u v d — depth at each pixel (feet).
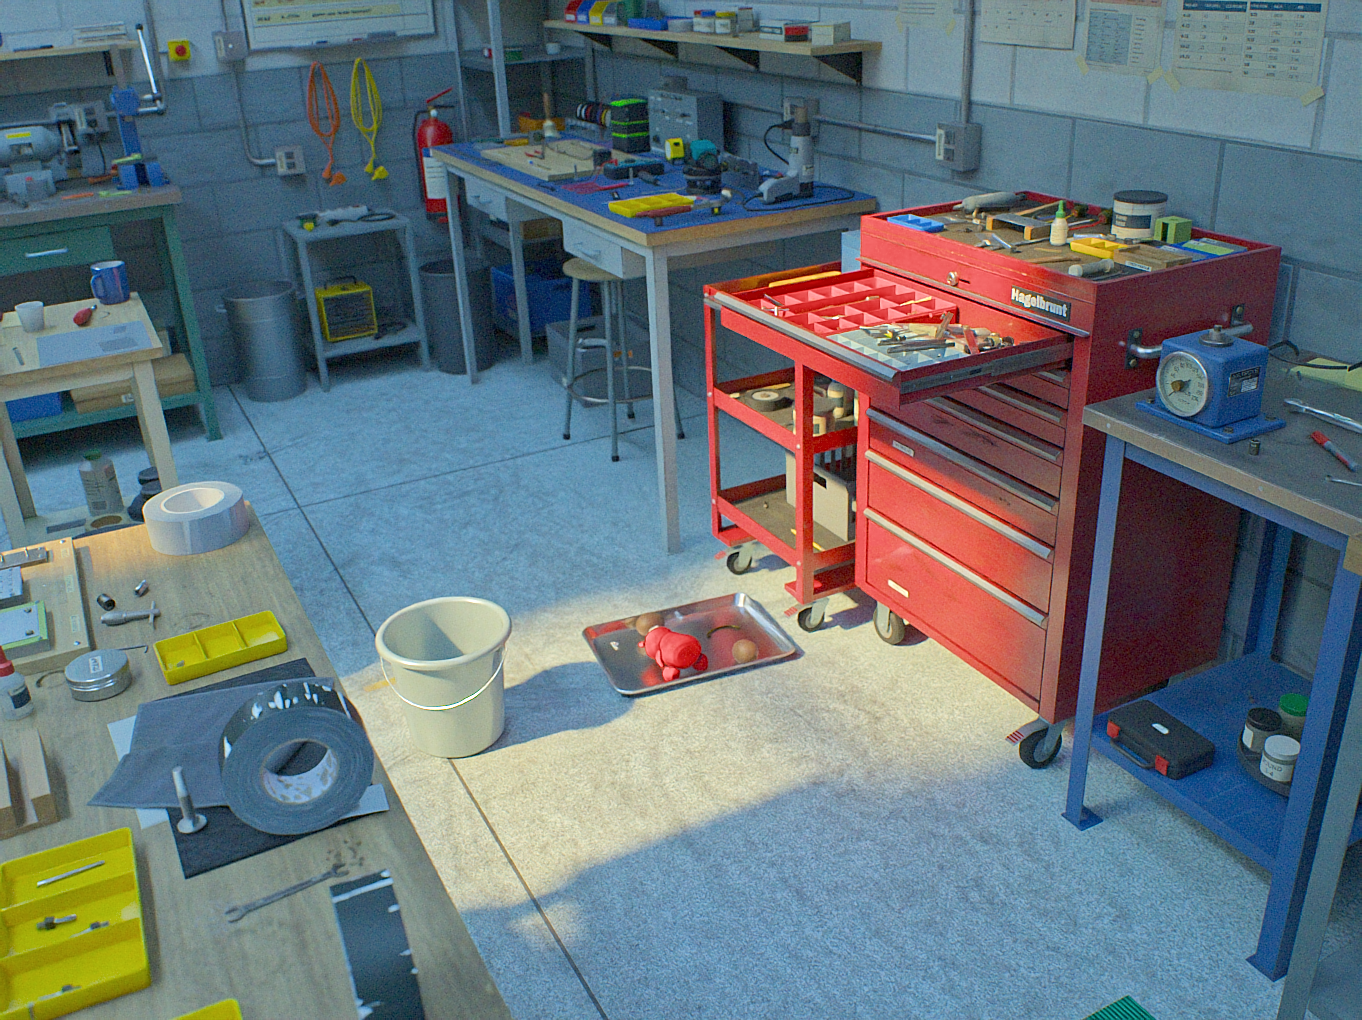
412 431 14.675
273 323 15.426
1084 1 8.445
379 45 15.924
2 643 4.523
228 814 3.727
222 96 15.279
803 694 9.318
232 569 5.239
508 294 17.145
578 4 14.656
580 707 9.295
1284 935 6.492
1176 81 7.912
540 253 17.983
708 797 8.265
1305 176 7.261
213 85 15.187
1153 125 8.170
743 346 13.946
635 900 7.412
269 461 14.025
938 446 8.370
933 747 8.647
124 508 10.986
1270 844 6.536
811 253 12.255
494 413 15.100
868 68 10.749
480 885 7.587
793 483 10.690
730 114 13.015
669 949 7.040
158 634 4.764
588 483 13.058
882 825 7.926
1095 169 8.713
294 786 3.651
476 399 15.587
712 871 7.612
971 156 9.704
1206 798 6.905
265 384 15.733
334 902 2.775
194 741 4.071
